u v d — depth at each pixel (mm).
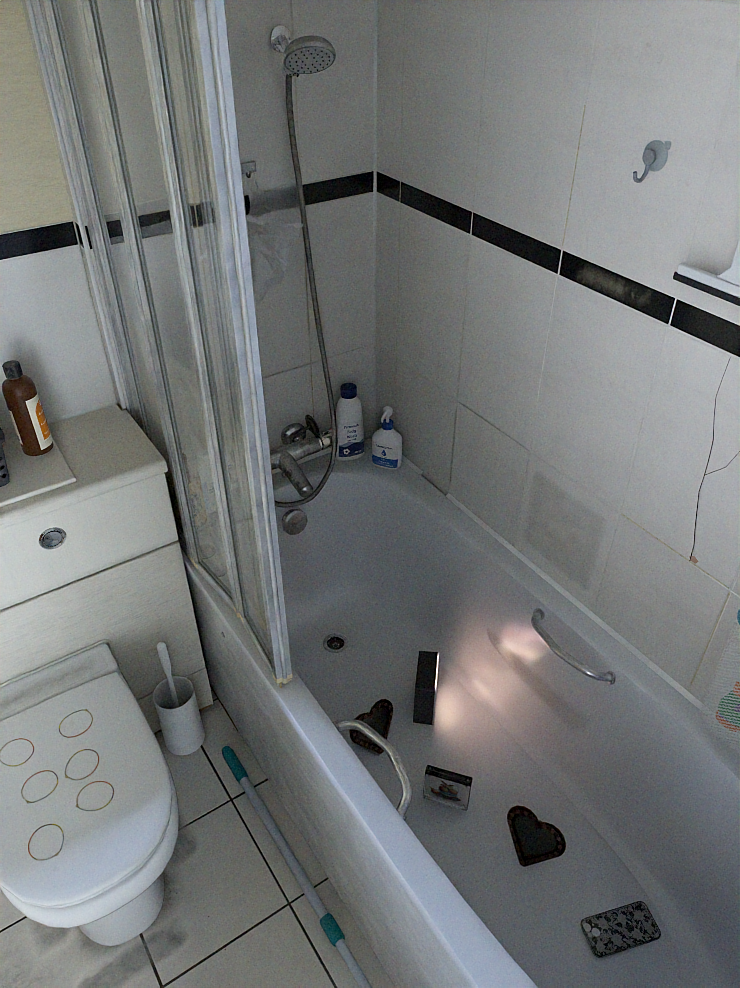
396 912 1370
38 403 1527
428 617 2127
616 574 1568
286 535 2103
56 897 1296
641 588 1520
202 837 1826
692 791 1480
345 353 2024
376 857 1355
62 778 1467
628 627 1593
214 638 1892
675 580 1434
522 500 1751
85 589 1663
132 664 1863
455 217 1603
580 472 1552
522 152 1385
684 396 1272
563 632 1680
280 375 1940
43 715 1580
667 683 1535
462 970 1138
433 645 2118
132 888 1368
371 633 2167
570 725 1755
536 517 1728
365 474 2089
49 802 1428
